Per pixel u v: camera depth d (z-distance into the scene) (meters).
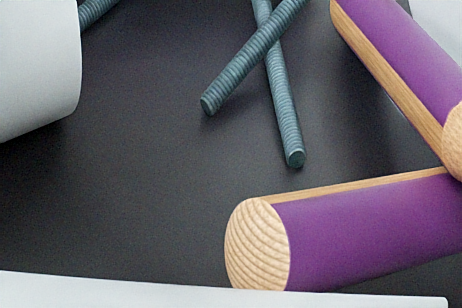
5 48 0.313
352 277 0.253
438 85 0.298
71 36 0.324
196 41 0.387
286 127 0.351
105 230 0.330
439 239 0.280
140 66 0.378
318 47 0.385
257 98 0.369
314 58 0.382
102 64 0.378
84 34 0.388
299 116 0.363
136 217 0.334
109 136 0.356
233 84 0.364
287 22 0.376
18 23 0.313
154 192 0.341
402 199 0.269
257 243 0.232
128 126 0.359
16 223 0.331
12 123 0.327
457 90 0.291
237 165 0.349
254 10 0.391
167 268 0.321
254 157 0.351
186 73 0.376
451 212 0.284
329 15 0.397
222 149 0.353
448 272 0.322
